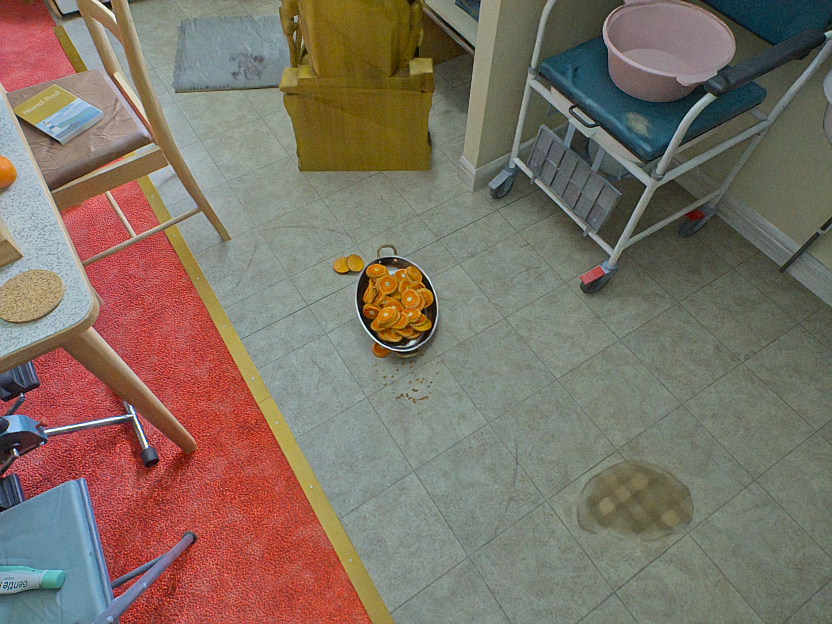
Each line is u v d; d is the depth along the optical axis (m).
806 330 1.746
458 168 2.035
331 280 1.823
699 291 1.817
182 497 1.464
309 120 1.882
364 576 1.368
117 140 1.468
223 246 1.890
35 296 0.895
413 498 1.467
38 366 1.654
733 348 1.710
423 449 1.535
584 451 1.538
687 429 1.575
